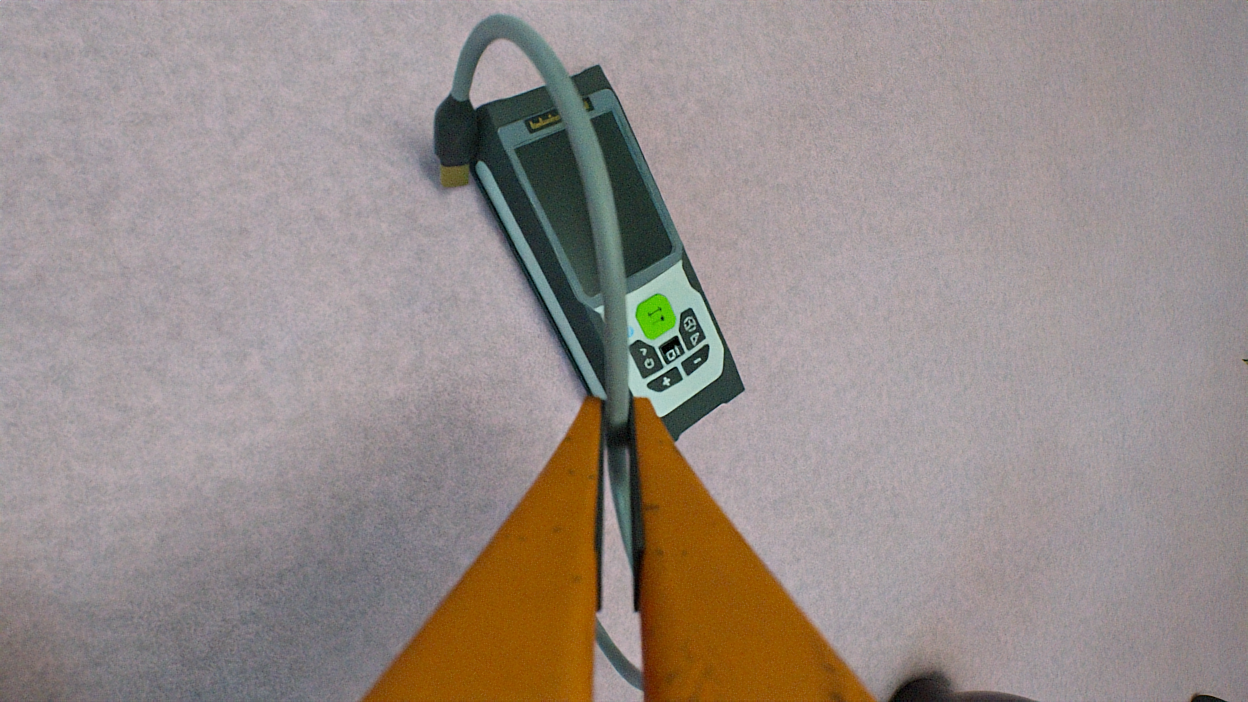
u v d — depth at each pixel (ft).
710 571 0.245
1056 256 1.155
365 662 0.555
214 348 0.504
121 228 0.476
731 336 0.769
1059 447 1.146
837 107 0.872
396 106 0.578
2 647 0.438
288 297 0.531
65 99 0.461
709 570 0.245
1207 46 1.530
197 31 0.503
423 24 0.592
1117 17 1.297
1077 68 1.209
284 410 0.528
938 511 0.965
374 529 0.561
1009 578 1.057
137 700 0.475
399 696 0.193
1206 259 1.498
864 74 0.902
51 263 0.456
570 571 0.245
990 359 1.043
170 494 0.487
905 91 0.947
